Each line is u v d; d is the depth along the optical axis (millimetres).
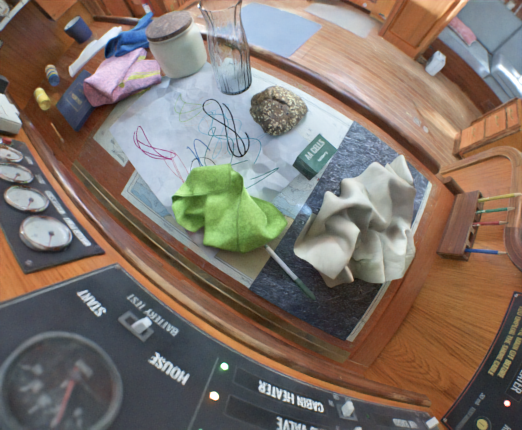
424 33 1019
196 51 327
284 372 155
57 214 137
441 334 233
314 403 122
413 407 150
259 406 101
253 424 84
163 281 173
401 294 348
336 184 361
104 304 107
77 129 367
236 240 335
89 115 377
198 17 1372
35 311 59
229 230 335
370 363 333
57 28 323
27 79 343
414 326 305
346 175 363
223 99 378
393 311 345
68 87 392
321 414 111
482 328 164
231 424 78
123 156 368
